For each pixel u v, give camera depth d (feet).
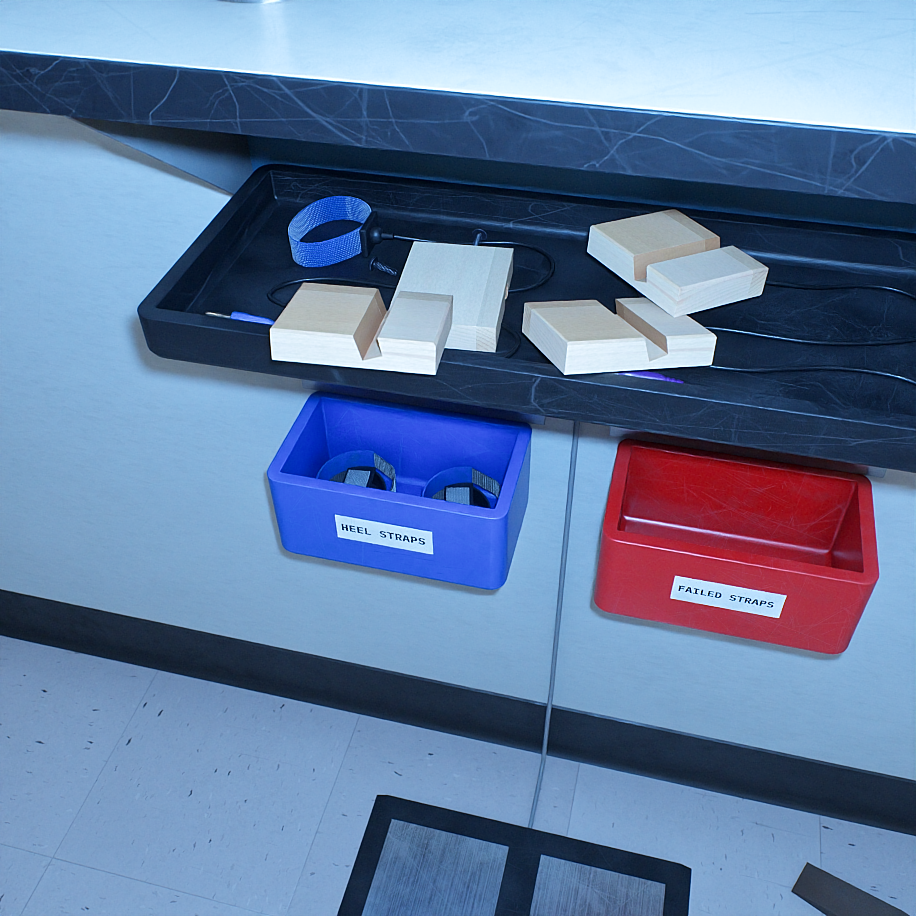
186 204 2.709
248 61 1.379
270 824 3.950
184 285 2.134
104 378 3.288
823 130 1.203
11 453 3.711
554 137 1.296
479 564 2.788
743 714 3.686
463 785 4.064
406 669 4.057
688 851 3.846
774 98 1.265
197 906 3.713
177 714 4.331
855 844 3.859
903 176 1.217
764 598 2.586
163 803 4.022
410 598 3.710
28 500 3.899
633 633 3.517
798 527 2.907
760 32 1.438
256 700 4.379
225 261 2.301
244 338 1.968
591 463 2.997
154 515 3.755
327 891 3.749
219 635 4.240
